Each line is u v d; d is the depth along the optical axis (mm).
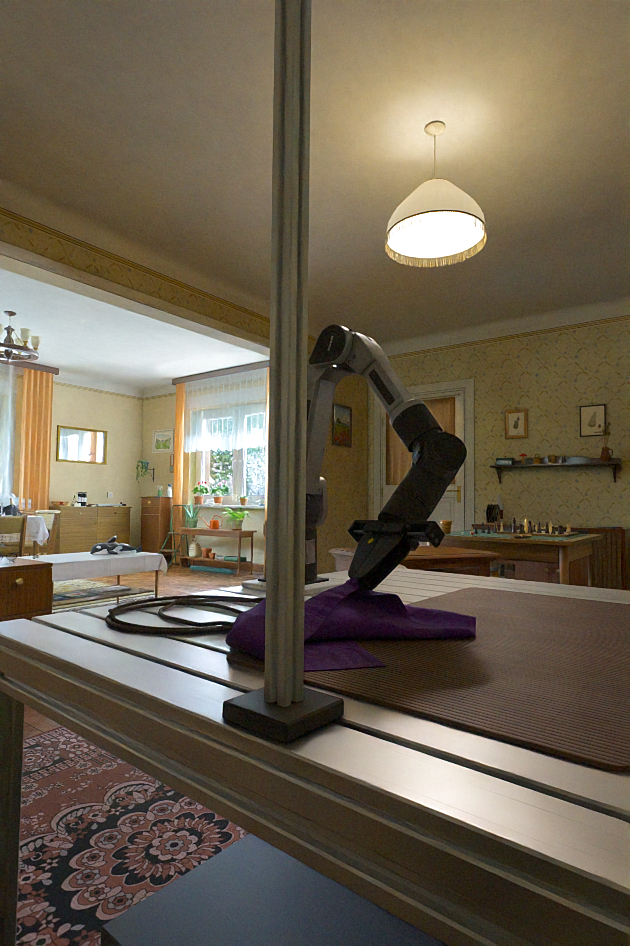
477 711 381
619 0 1969
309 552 923
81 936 1156
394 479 6071
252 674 467
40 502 7408
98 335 6055
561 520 5042
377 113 2554
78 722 492
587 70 2287
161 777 410
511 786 286
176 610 735
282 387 376
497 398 5450
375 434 6258
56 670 510
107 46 2193
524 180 3069
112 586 4755
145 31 2121
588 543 3272
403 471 6012
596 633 616
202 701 403
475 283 4511
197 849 1449
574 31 2100
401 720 372
